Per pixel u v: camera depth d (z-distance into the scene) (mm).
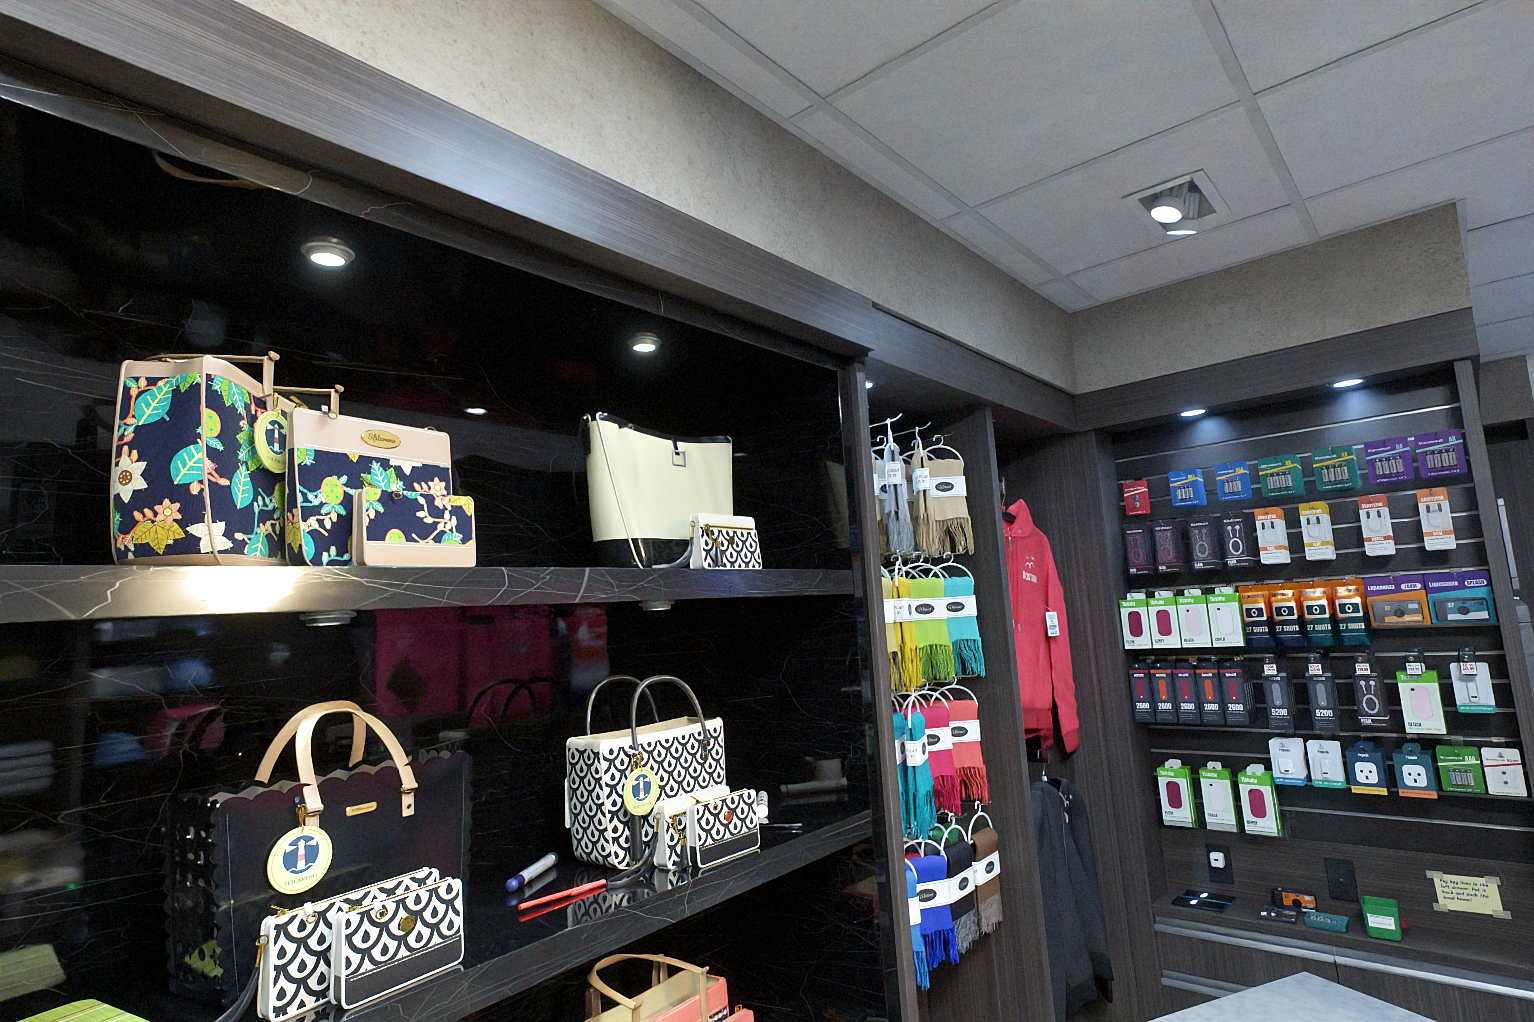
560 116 1247
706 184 1486
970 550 2332
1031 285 2617
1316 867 2540
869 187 1936
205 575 881
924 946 1987
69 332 1157
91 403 1165
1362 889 2470
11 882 1047
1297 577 2608
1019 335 2524
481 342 1527
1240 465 2607
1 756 1054
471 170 1109
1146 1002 2650
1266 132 1846
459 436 1578
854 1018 1731
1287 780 2490
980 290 2345
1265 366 2513
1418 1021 1506
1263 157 1961
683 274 1400
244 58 912
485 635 1566
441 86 1099
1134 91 1668
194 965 1002
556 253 1292
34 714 1080
